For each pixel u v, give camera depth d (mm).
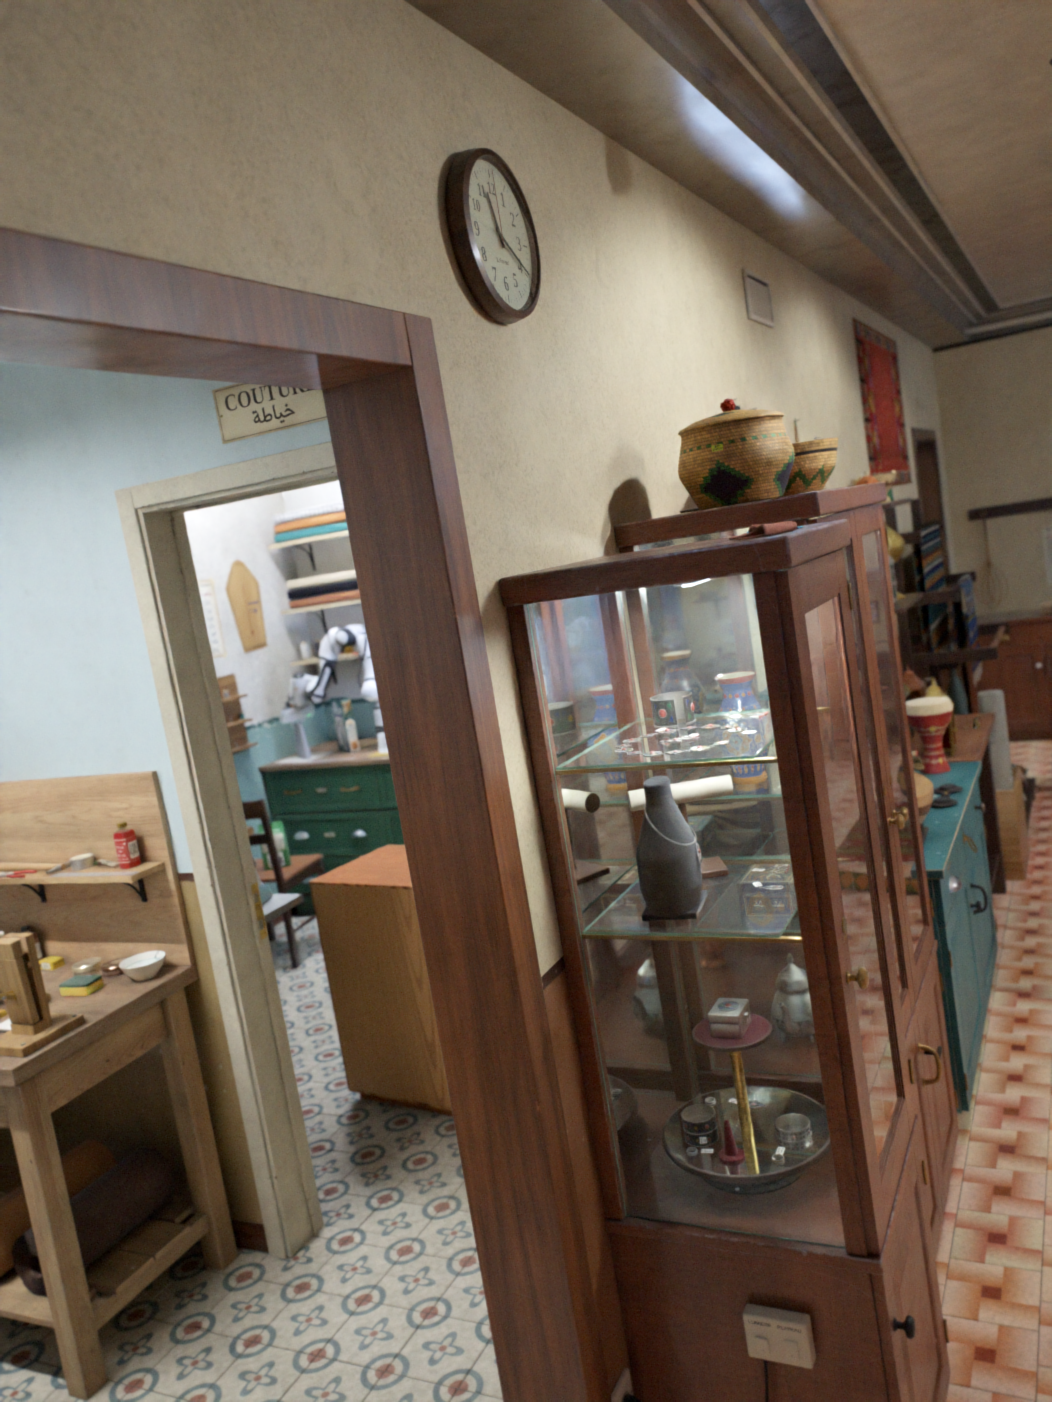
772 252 3872
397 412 1729
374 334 1616
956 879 3272
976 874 3858
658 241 2808
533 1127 1868
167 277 1257
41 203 1129
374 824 5978
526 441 2052
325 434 2614
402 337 1682
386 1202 3360
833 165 3444
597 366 2386
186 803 3010
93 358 1310
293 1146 3212
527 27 1957
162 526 2962
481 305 1923
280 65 1496
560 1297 1908
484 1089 1898
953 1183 3022
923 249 5020
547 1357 1944
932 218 4563
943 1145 2884
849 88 2945
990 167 4002
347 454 1783
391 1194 3398
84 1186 3167
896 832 2692
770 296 3746
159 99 1289
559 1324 1919
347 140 1620
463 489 1831
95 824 3165
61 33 1172
